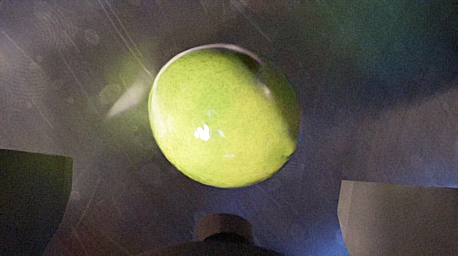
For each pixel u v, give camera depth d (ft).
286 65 1.123
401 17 1.166
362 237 0.675
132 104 1.061
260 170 0.946
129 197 1.092
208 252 0.399
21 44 0.996
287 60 1.122
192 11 1.060
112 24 1.029
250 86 0.924
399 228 0.602
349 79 1.161
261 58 0.965
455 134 1.246
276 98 0.933
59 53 1.014
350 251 0.701
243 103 0.915
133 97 1.061
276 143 0.933
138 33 1.041
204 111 0.917
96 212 1.081
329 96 1.157
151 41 1.051
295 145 0.953
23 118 1.018
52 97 1.024
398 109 1.201
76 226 1.075
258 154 0.929
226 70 0.930
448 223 0.527
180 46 1.066
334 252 1.223
